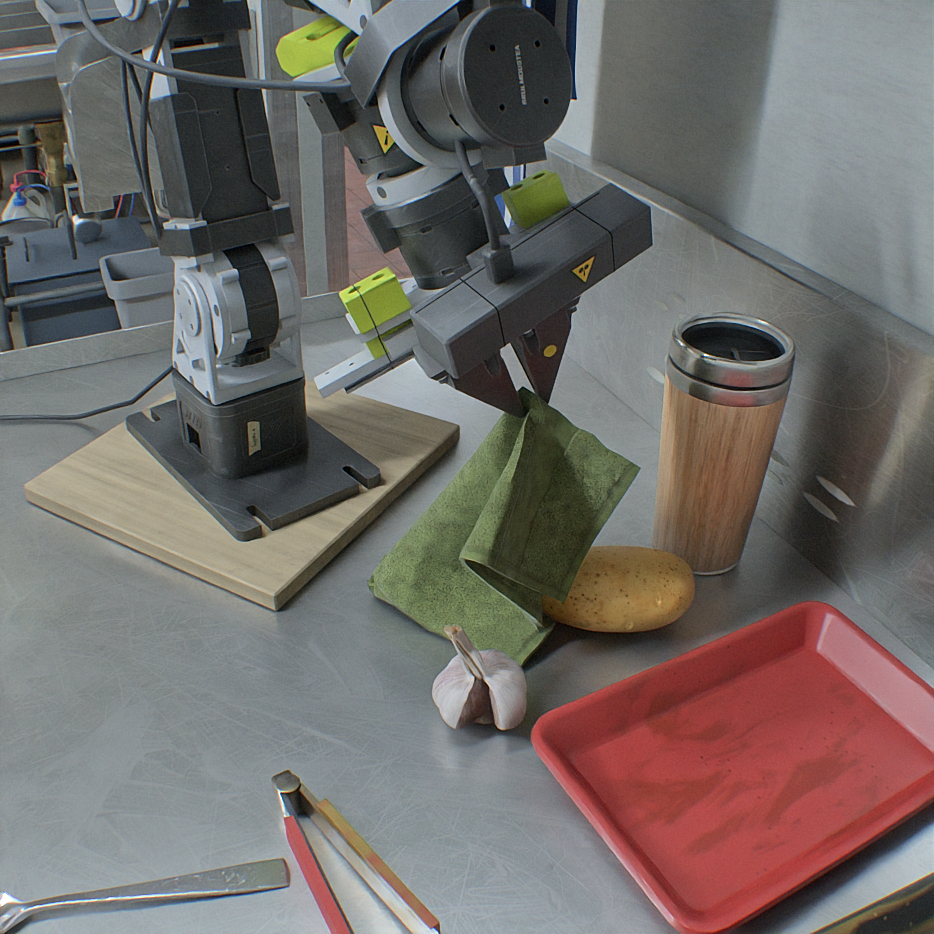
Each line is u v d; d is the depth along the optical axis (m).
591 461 0.575
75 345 0.938
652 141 0.835
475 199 0.487
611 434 0.871
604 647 0.640
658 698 0.587
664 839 0.510
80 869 0.478
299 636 0.639
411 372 0.957
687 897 0.479
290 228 0.686
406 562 0.647
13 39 3.041
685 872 0.492
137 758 0.544
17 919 0.442
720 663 0.609
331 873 0.488
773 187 0.712
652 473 0.819
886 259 0.629
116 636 0.629
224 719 0.574
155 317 2.500
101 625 0.637
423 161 0.439
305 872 0.473
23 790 0.517
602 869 0.496
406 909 0.448
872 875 0.491
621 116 0.868
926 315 0.609
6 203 4.101
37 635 0.625
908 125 0.585
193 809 0.517
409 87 0.415
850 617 0.671
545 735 0.545
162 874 0.480
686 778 0.546
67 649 0.616
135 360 0.963
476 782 0.543
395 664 0.621
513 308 0.439
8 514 0.737
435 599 0.649
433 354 0.450
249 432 0.735
